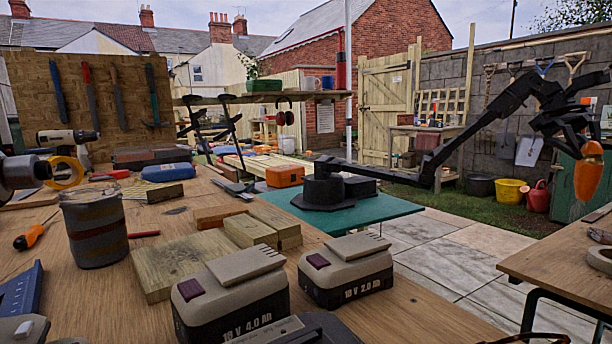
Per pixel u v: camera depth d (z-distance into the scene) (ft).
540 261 2.375
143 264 1.493
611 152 7.577
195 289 1.001
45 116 4.610
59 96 4.541
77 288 1.444
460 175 12.573
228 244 1.671
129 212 2.515
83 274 1.568
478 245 7.766
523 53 10.348
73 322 1.208
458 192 12.211
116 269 1.604
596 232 2.728
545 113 2.195
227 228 1.863
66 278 1.537
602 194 7.837
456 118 11.927
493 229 8.664
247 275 1.039
